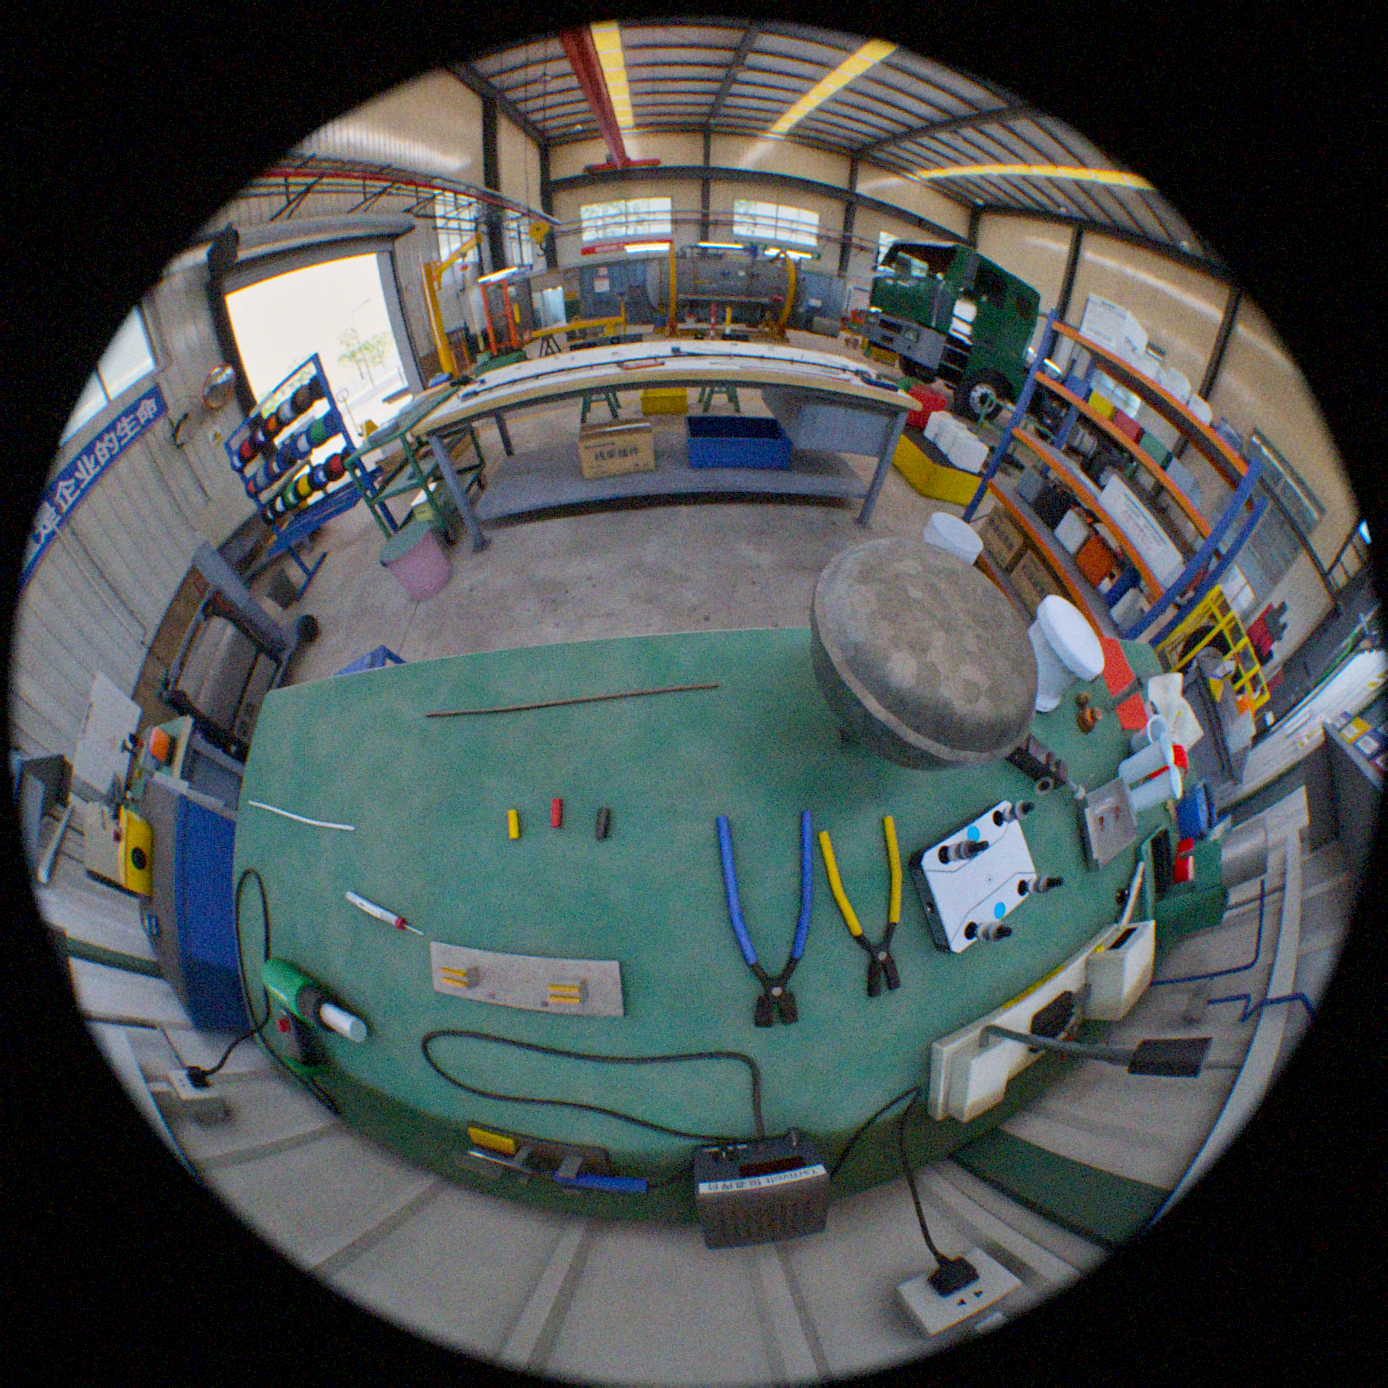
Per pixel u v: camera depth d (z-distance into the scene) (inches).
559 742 16.03
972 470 77.64
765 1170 5.65
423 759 15.38
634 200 204.36
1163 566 21.62
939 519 60.25
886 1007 10.77
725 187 179.18
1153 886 9.87
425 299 113.02
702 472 72.12
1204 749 22.13
